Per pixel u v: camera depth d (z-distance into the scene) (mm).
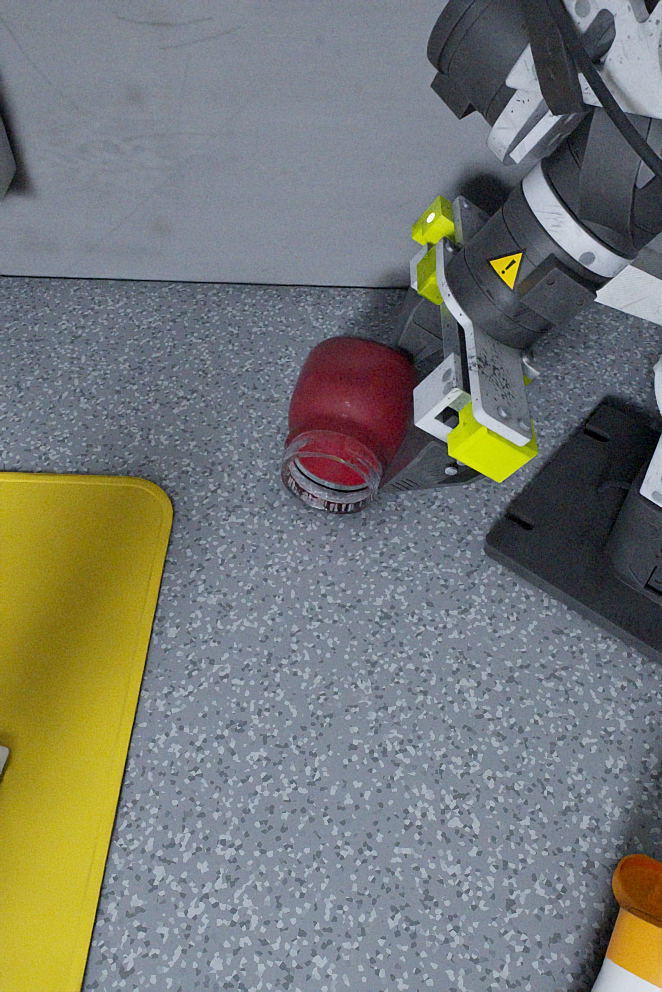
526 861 363
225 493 481
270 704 405
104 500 475
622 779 384
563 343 557
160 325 566
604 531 455
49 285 590
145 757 389
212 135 513
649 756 390
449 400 365
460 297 381
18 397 526
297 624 431
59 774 382
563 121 341
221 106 499
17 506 473
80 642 422
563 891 356
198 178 536
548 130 336
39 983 333
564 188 343
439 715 402
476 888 356
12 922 346
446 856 364
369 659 419
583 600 429
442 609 436
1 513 470
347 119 502
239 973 337
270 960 340
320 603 438
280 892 355
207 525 468
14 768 384
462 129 503
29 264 592
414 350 475
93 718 398
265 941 344
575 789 381
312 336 560
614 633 425
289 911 351
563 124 346
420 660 419
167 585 444
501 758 390
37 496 477
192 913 350
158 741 394
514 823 372
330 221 555
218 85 489
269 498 479
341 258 577
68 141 520
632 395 528
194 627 430
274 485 485
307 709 403
